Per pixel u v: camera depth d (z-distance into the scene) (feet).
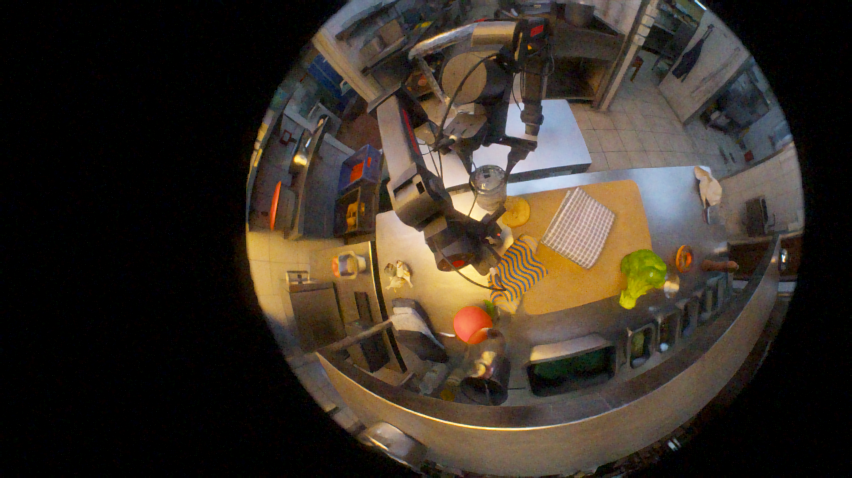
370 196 2.749
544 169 1.980
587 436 0.224
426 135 1.299
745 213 2.675
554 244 1.232
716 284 1.165
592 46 2.584
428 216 0.689
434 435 0.215
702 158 4.815
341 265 1.282
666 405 0.218
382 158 3.189
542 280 1.399
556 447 0.212
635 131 4.989
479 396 0.887
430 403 0.337
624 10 1.424
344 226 2.714
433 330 1.325
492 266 0.907
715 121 4.500
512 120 2.097
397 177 0.590
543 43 0.838
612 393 0.343
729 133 4.976
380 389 0.305
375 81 3.116
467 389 0.893
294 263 1.036
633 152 4.820
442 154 1.996
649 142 4.905
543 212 1.503
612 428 0.224
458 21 6.567
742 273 2.081
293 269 0.972
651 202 1.508
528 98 1.417
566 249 1.224
